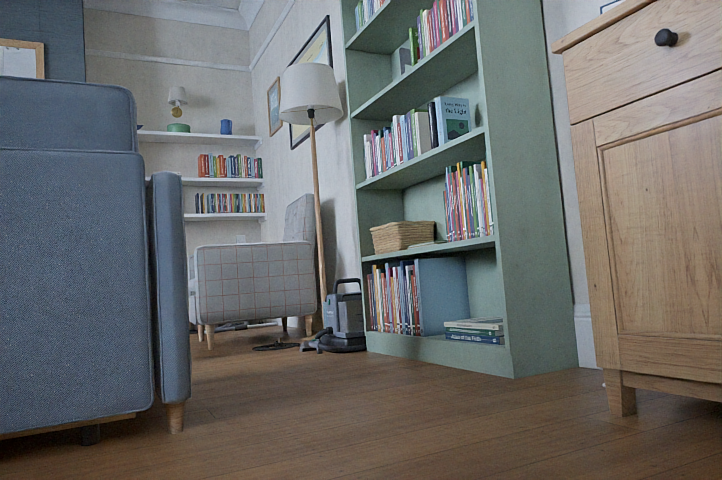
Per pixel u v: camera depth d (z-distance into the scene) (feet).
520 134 5.553
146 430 4.284
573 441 3.217
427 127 6.958
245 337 12.056
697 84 3.045
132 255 3.931
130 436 4.136
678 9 3.130
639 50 3.361
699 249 3.088
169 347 3.970
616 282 3.583
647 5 3.319
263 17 15.868
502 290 5.268
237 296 10.111
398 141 7.371
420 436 3.549
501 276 5.274
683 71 3.114
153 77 16.011
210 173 15.816
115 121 4.367
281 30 14.366
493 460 2.996
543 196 5.600
